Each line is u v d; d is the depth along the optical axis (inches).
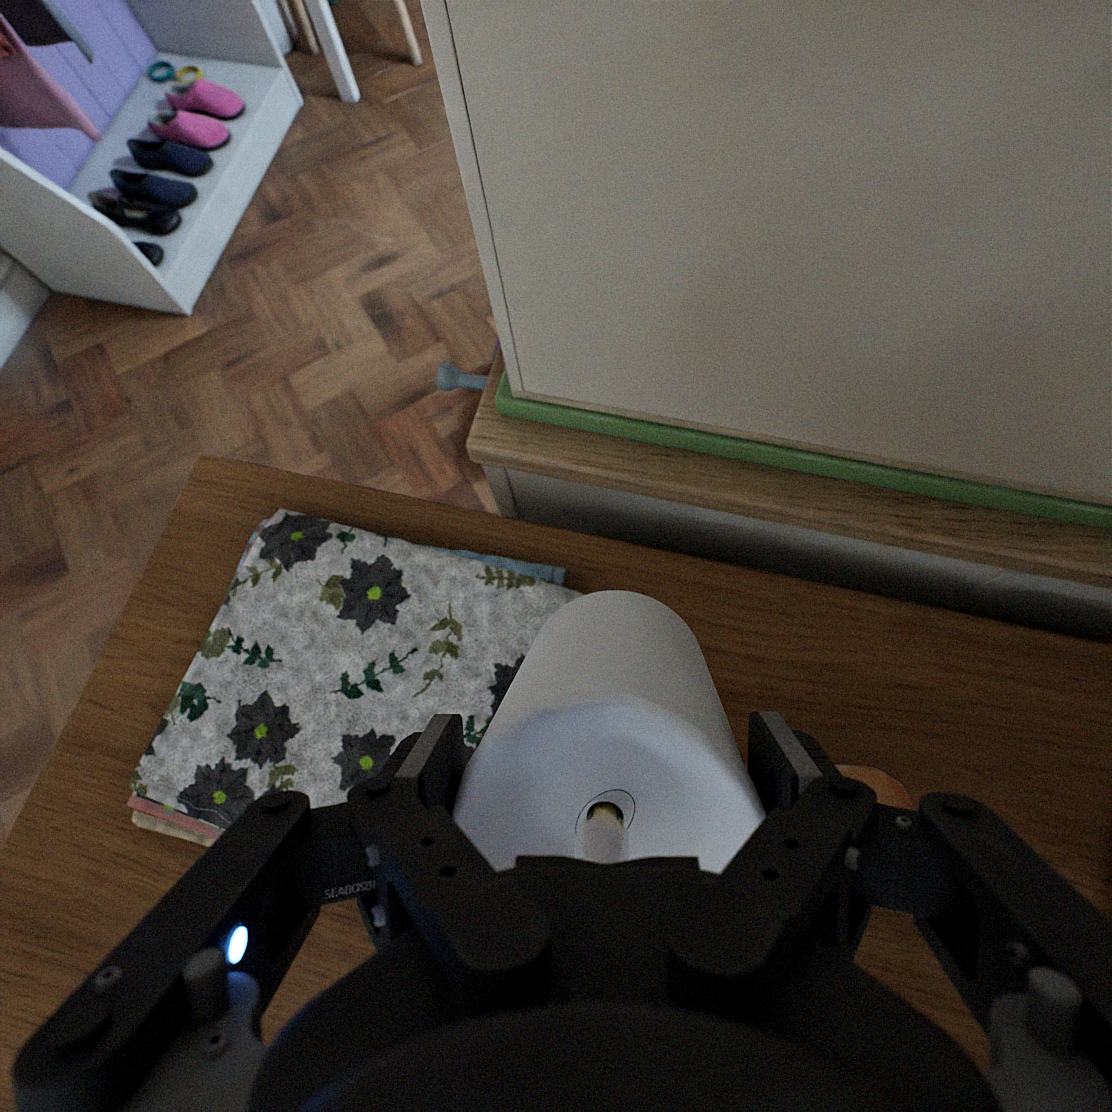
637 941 3.40
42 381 57.31
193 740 15.13
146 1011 3.04
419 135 65.23
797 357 12.33
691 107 8.37
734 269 10.71
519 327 13.63
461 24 8.13
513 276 12.20
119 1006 3.08
